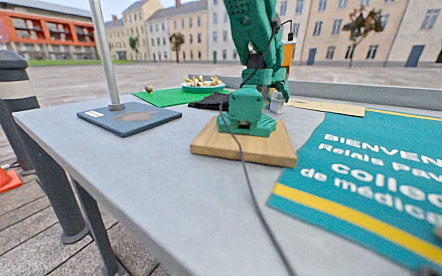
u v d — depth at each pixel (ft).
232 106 0.866
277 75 1.269
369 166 0.767
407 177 0.696
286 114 1.502
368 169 0.746
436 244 0.443
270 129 0.890
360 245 0.440
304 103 1.852
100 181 0.672
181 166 0.767
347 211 0.538
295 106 1.736
